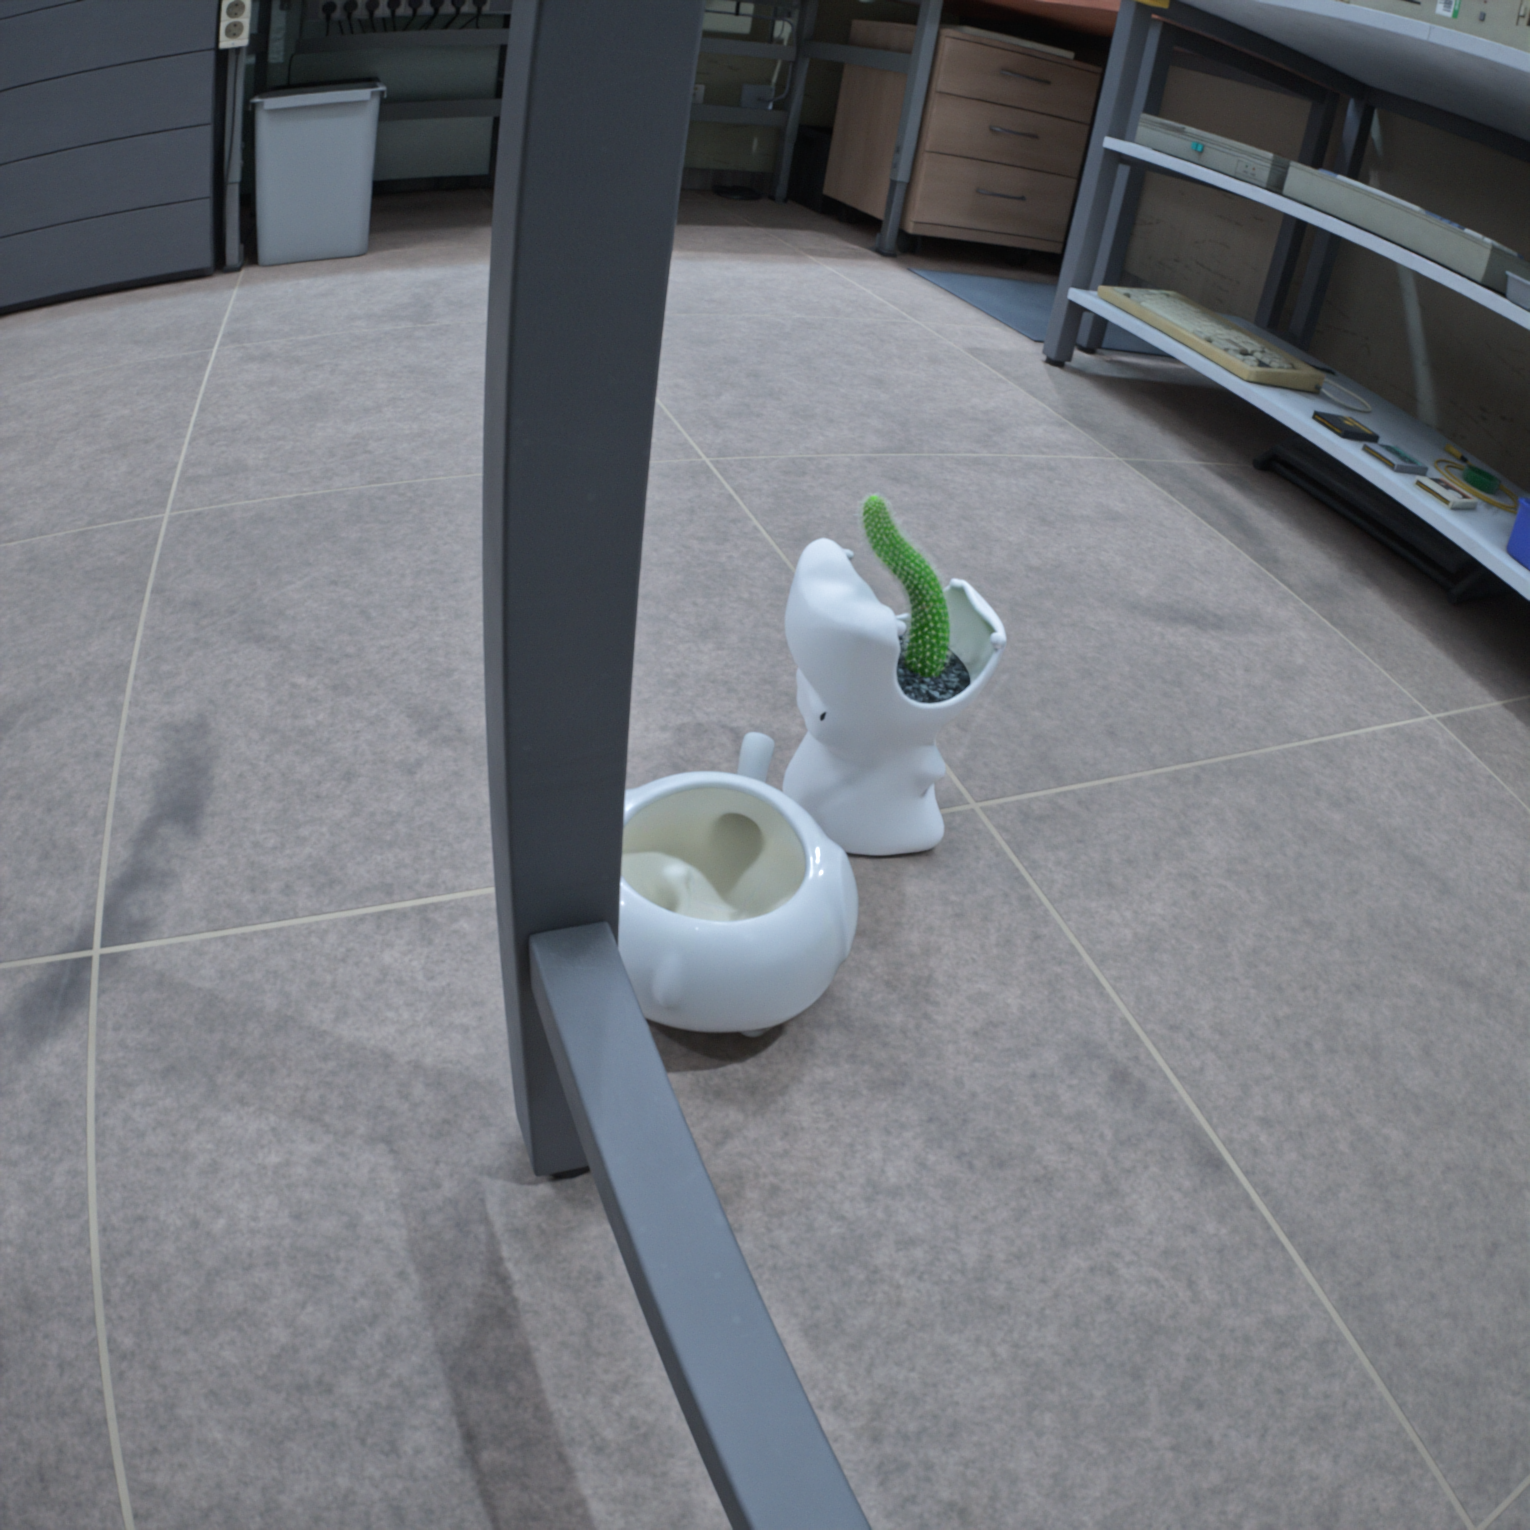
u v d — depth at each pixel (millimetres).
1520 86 853
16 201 1374
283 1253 431
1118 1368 448
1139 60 1369
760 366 1467
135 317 1482
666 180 226
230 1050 512
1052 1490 396
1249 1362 452
